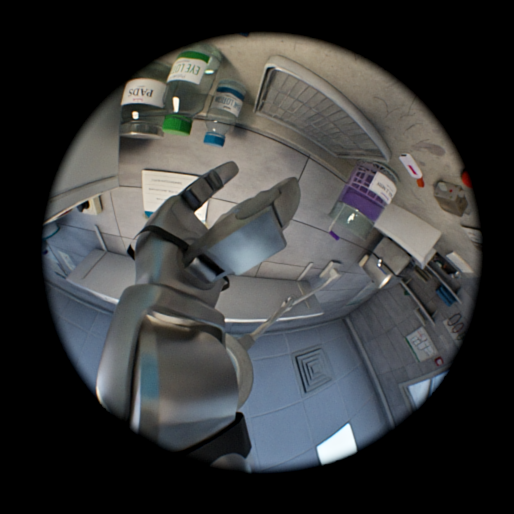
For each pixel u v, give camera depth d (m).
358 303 1.413
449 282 0.435
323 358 1.175
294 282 0.603
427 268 0.656
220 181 0.119
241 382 0.130
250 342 0.196
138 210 0.263
